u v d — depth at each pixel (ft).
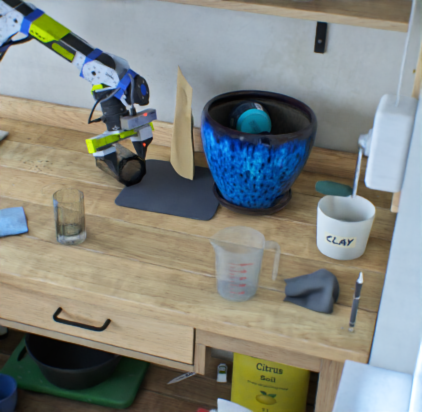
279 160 5.503
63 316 5.448
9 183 6.199
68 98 6.973
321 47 6.010
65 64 6.808
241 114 5.935
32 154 6.624
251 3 5.446
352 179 6.436
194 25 6.264
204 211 5.918
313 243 5.617
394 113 3.998
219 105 6.015
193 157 6.264
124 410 7.199
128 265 5.316
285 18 6.009
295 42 6.080
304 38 6.043
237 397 7.093
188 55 6.411
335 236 5.347
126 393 7.242
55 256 5.377
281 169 5.569
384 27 5.241
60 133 6.978
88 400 7.214
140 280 5.177
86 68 5.811
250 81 6.359
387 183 4.173
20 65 6.953
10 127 7.047
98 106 6.920
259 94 6.070
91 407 7.203
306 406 7.301
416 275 4.059
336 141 6.392
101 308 5.299
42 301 5.437
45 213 5.841
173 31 6.345
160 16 6.314
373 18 5.249
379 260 5.463
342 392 4.253
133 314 5.236
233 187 5.736
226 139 5.472
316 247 5.574
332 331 4.802
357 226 5.280
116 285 5.123
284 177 5.652
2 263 5.288
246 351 5.099
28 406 7.188
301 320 4.881
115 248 5.482
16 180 6.243
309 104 6.303
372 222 5.389
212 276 5.248
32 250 5.429
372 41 5.894
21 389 7.367
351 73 6.068
